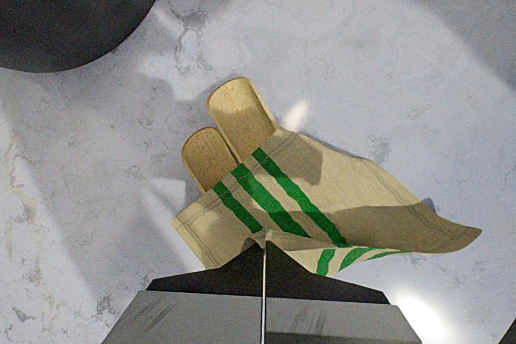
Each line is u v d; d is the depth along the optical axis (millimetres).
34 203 188
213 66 174
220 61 173
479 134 165
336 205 150
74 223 187
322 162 143
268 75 172
